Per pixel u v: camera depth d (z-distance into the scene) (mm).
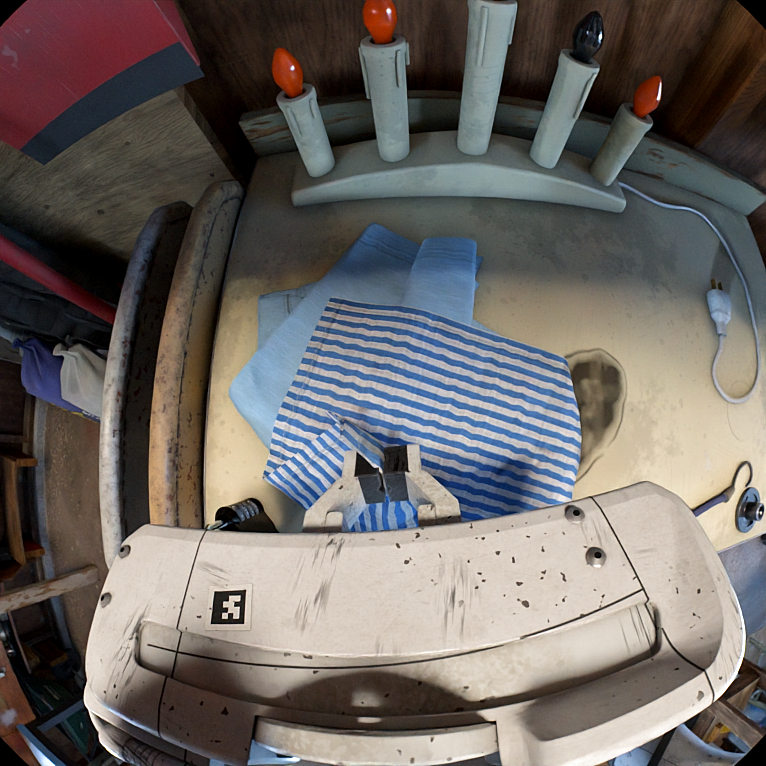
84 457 1143
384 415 222
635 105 145
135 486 236
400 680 55
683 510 67
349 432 126
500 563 75
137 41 103
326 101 241
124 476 222
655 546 64
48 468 1164
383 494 128
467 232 268
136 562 83
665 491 76
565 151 238
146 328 255
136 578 78
